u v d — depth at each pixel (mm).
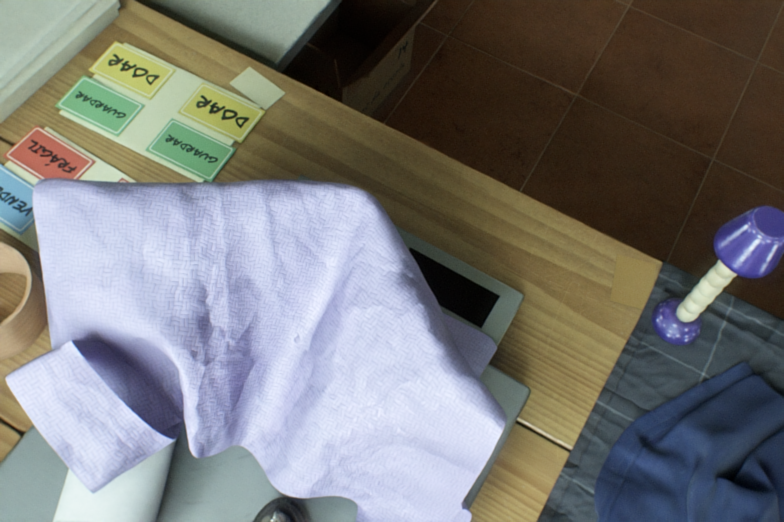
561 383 656
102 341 500
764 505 569
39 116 743
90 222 493
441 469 506
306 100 773
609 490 606
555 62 1880
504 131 1775
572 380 658
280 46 881
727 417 630
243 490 566
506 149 1753
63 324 504
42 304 636
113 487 501
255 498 564
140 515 506
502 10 1946
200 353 500
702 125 1822
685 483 618
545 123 1794
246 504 561
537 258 709
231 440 563
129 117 746
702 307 642
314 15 906
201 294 495
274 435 558
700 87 1875
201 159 730
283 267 530
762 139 1816
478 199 734
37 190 496
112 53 780
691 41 1942
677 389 659
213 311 501
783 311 1613
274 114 763
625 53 1909
